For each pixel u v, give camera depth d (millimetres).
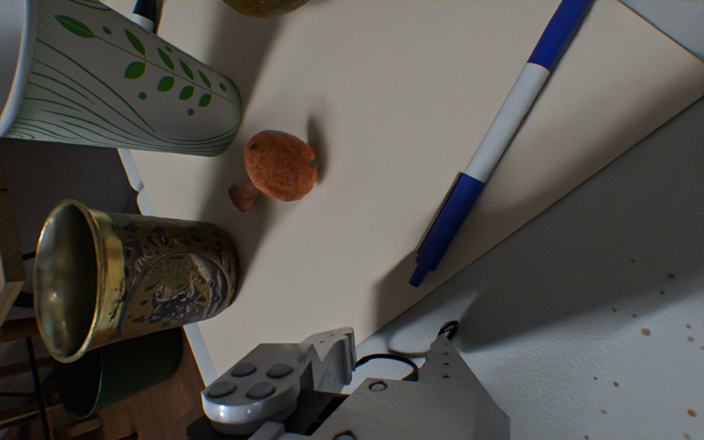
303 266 201
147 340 1374
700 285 114
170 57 193
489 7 152
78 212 190
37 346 1921
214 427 84
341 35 194
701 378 113
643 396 120
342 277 186
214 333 239
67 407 1355
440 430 70
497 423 76
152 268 179
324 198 195
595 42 131
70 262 207
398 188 171
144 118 186
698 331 114
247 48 235
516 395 141
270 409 81
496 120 140
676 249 118
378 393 85
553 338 135
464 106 156
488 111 151
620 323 125
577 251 132
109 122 176
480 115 152
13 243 447
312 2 206
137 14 284
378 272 175
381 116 178
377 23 182
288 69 214
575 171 133
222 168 243
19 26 187
